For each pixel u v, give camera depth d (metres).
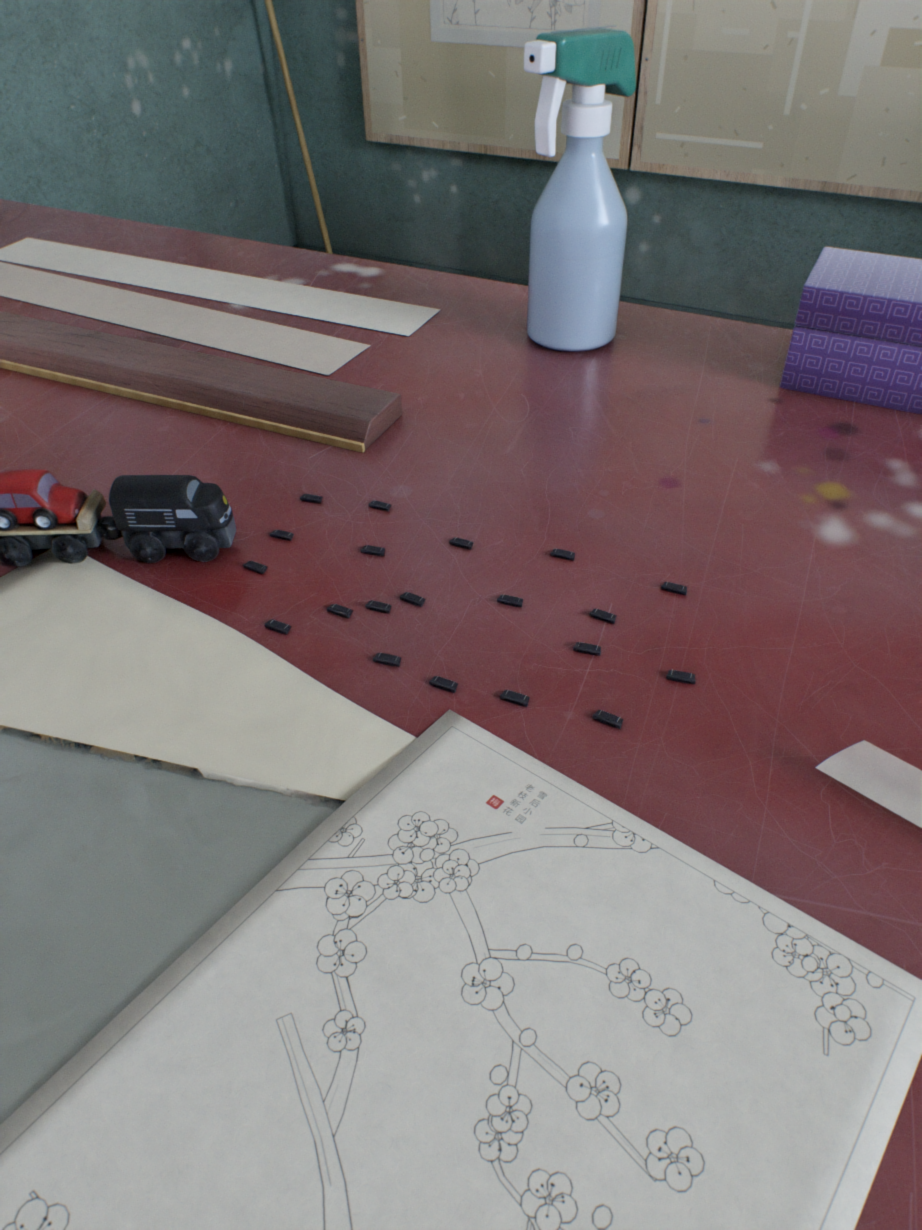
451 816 0.366
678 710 0.411
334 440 0.593
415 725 0.407
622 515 0.530
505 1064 0.293
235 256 0.877
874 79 1.977
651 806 0.371
